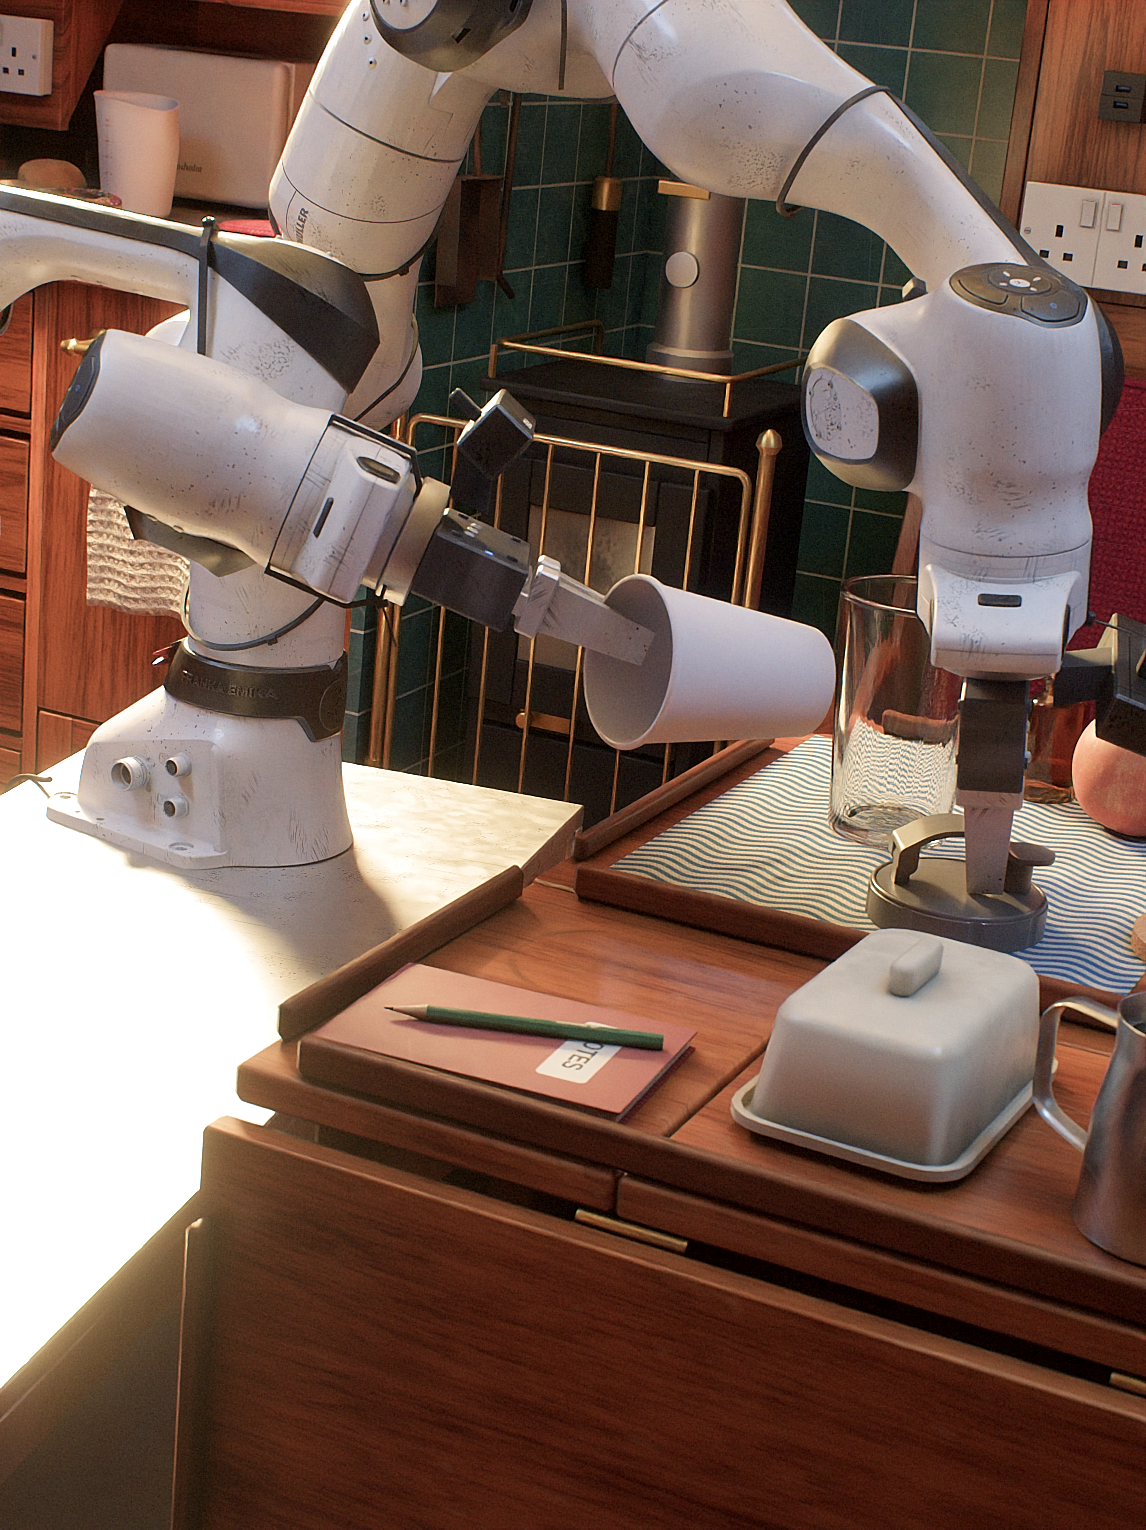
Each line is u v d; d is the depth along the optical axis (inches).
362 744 90.13
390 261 66.03
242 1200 44.56
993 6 95.21
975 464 50.03
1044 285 50.00
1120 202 90.44
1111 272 91.16
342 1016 46.45
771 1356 40.62
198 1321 44.98
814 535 103.19
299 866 70.97
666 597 50.37
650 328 104.19
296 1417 45.17
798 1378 40.50
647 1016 48.74
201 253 54.20
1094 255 91.28
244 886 69.10
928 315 50.69
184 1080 57.16
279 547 51.11
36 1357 45.78
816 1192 40.76
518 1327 42.63
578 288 98.36
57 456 51.50
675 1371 41.48
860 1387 40.05
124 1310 49.62
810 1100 43.50
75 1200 51.37
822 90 55.91
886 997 44.48
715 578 86.34
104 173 113.03
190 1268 44.61
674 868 56.93
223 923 66.39
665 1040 46.73
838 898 56.02
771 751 66.49
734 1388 41.06
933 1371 39.42
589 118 96.11
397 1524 44.74
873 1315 40.40
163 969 63.11
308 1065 44.48
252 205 118.06
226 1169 44.55
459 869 71.90
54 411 106.72
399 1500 44.60
